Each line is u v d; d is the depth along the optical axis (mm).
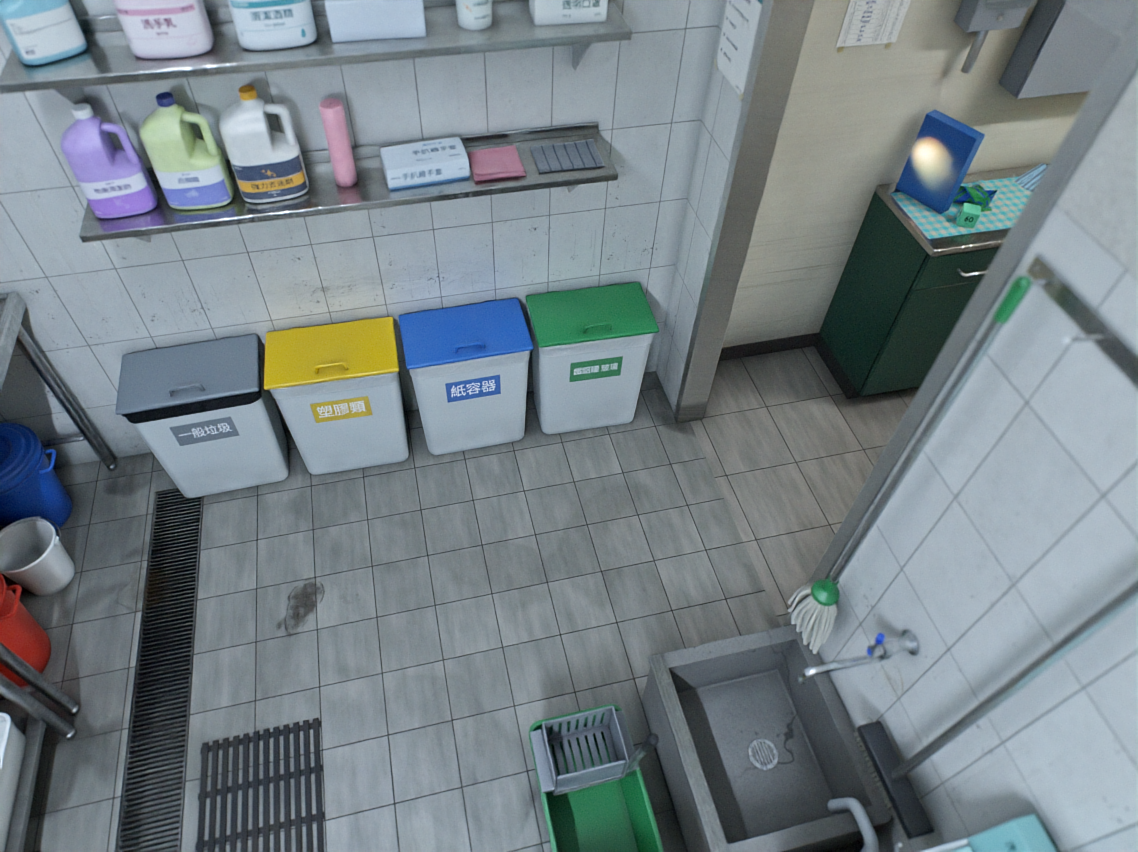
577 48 2194
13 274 2371
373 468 3064
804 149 2712
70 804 2266
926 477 1671
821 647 2291
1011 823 1462
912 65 2556
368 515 2924
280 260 2556
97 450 2921
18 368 2637
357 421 2832
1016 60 2598
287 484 3006
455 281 2794
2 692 2074
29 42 1762
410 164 2206
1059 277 1242
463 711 2465
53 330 2555
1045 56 2517
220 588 2718
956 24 2479
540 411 3117
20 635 2367
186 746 2378
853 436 3227
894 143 2786
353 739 2402
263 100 2152
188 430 2659
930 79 2614
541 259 2810
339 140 2123
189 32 1808
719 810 2233
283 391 2615
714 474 3085
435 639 2616
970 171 2975
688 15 2251
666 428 3231
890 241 2884
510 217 2640
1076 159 1175
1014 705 1516
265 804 2270
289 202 2184
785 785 2281
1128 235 1120
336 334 2750
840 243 3106
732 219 2469
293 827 2241
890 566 1863
